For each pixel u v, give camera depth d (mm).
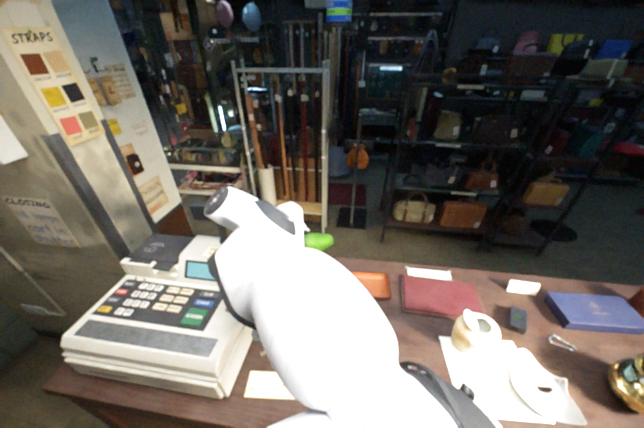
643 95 1592
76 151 871
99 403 692
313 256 289
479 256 2412
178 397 690
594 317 841
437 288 981
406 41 3448
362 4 3315
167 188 2180
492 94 3356
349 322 197
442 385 210
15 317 1621
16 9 677
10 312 1594
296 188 2430
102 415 791
